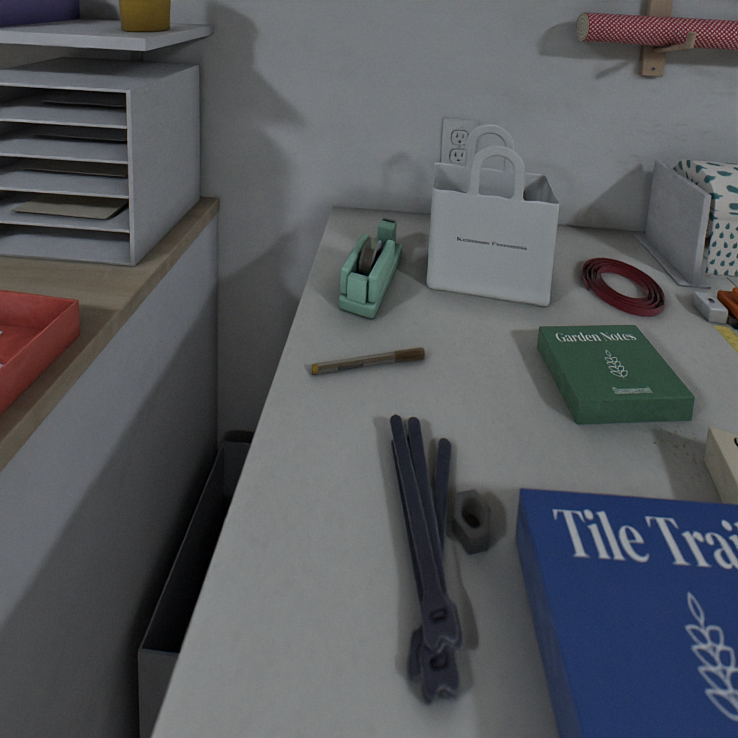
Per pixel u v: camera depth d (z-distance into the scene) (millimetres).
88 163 716
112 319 548
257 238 863
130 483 617
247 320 888
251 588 315
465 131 802
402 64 799
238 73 820
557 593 287
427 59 795
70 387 483
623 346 510
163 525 718
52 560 478
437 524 351
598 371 475
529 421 444
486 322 571
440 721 264
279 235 859
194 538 769
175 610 712
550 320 580
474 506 363
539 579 298
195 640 290
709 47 712
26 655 451
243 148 840
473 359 513
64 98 712
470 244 609
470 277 616
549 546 310
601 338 520
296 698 269
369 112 815
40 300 518
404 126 814
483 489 383
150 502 673
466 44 787
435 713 266
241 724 259
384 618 304
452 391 472
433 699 266
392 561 333
